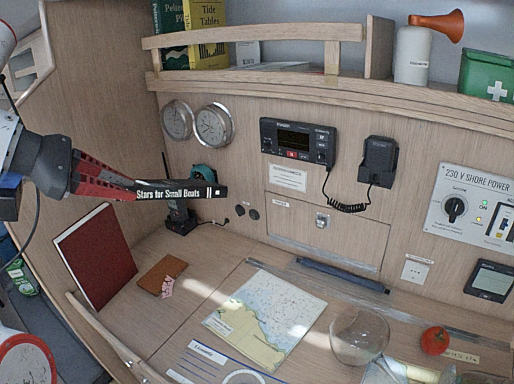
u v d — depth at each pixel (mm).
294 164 710
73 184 336
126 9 670
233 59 939
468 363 508
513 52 514
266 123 671
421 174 555
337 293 724
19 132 280
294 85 583
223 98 725
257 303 706
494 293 553
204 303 718
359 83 509
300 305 695
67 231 597
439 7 563
